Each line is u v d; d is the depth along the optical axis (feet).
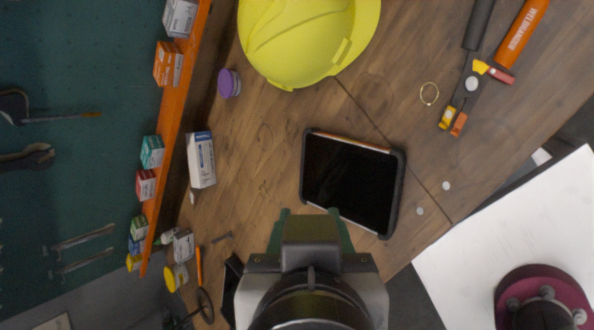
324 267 0.395
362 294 0.393
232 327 2.797
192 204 3.156
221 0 2.099
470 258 1.684
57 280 2.842
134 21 1.745
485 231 1.605
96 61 1.728
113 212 2.832
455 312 1.790
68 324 3.735
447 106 1.216
